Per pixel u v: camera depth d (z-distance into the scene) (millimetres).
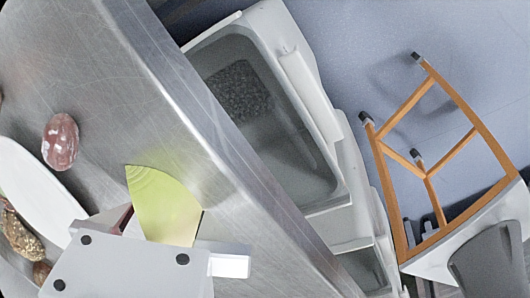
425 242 538
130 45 106
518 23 696
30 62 109
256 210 165
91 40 102
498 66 859
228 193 157
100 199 181
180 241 150
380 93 1050
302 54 362
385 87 1030
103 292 77
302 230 208
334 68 1009
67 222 205
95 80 117
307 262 201
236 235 184
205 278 98
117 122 132
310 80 368
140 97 122
